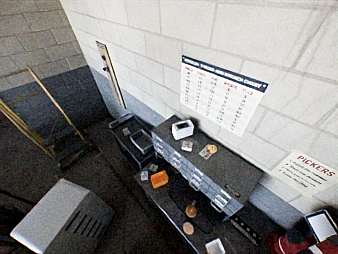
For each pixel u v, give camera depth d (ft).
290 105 2.160
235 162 3.348
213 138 3.861
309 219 2.699
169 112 4.792
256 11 1.875
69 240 4.266
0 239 4.094
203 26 2.477
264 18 1.856
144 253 5.605
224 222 3.838
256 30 1.980
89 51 7.257
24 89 7.173
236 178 3.079
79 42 7.637
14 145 9.423
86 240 5.045
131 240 5.891
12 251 4.603
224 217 3.870
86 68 8.682
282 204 3.331
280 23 1.774
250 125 2.837
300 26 1.669
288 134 2.405
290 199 3.095
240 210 4.032
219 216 3.936
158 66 3.929
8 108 6.627
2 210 4.651
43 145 7.316
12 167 8.299
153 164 4.968
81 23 6.139
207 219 3.860
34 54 6.804
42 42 6.789
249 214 3.960
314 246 1.827
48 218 4.021
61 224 3.918
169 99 4.392
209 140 3.816
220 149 3.610
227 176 3.113
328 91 1.785
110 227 6.212
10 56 6.307
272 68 2.078
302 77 1.892
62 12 6.764
